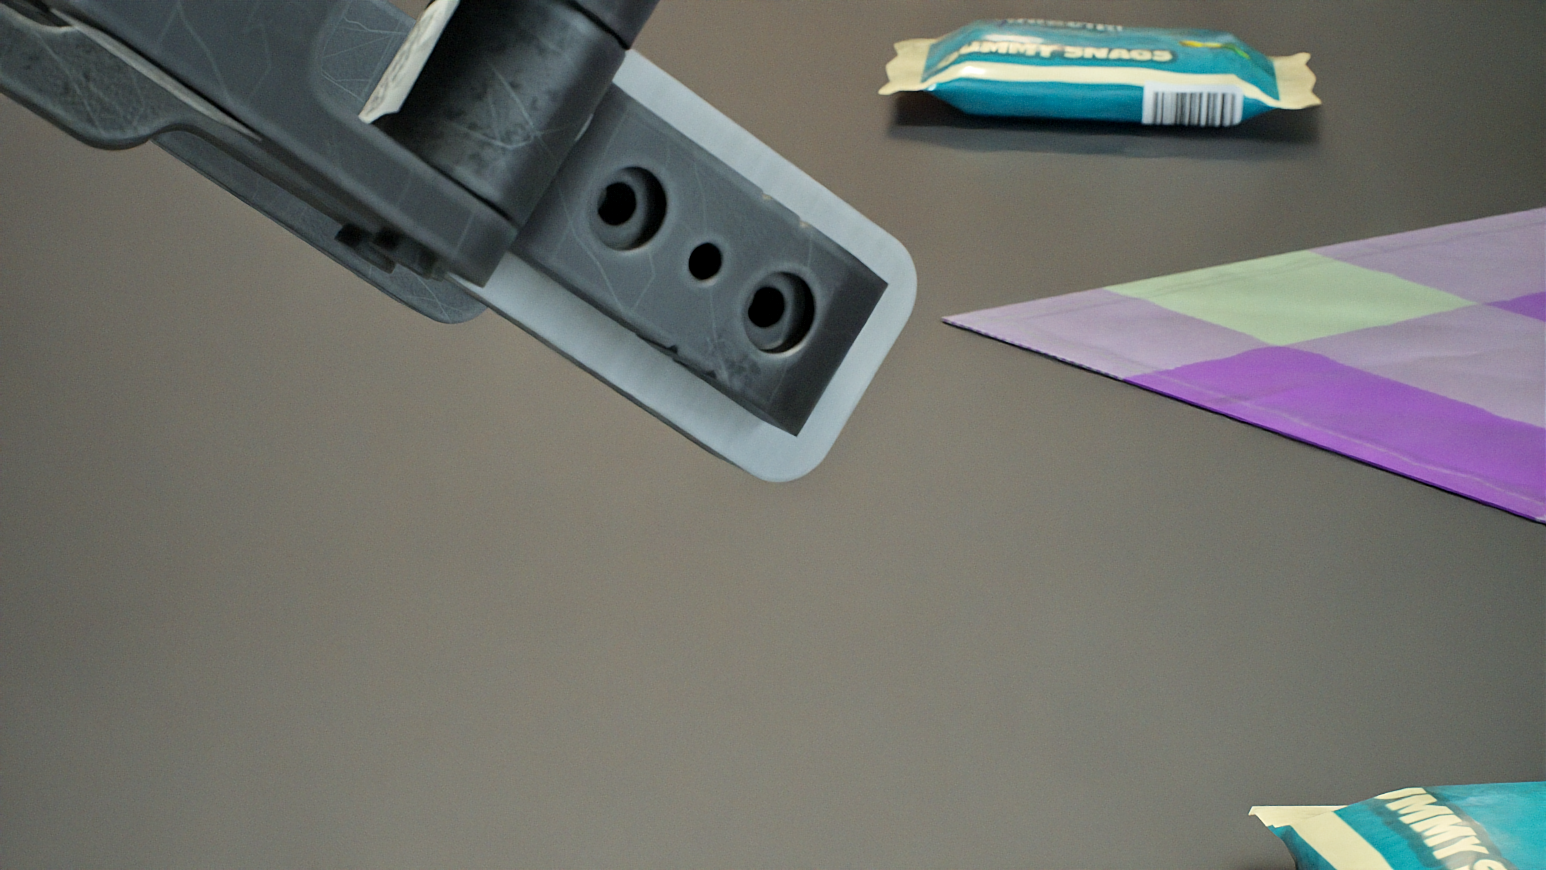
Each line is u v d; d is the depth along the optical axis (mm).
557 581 560
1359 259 751
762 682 523
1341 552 582
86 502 589
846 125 857
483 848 466
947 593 560
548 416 639
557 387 655
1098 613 553
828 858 466
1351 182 818
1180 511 599
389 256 276
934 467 617
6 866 456
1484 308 718
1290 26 986
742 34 954
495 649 532
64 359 664
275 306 700
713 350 304
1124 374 669
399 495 596
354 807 477
